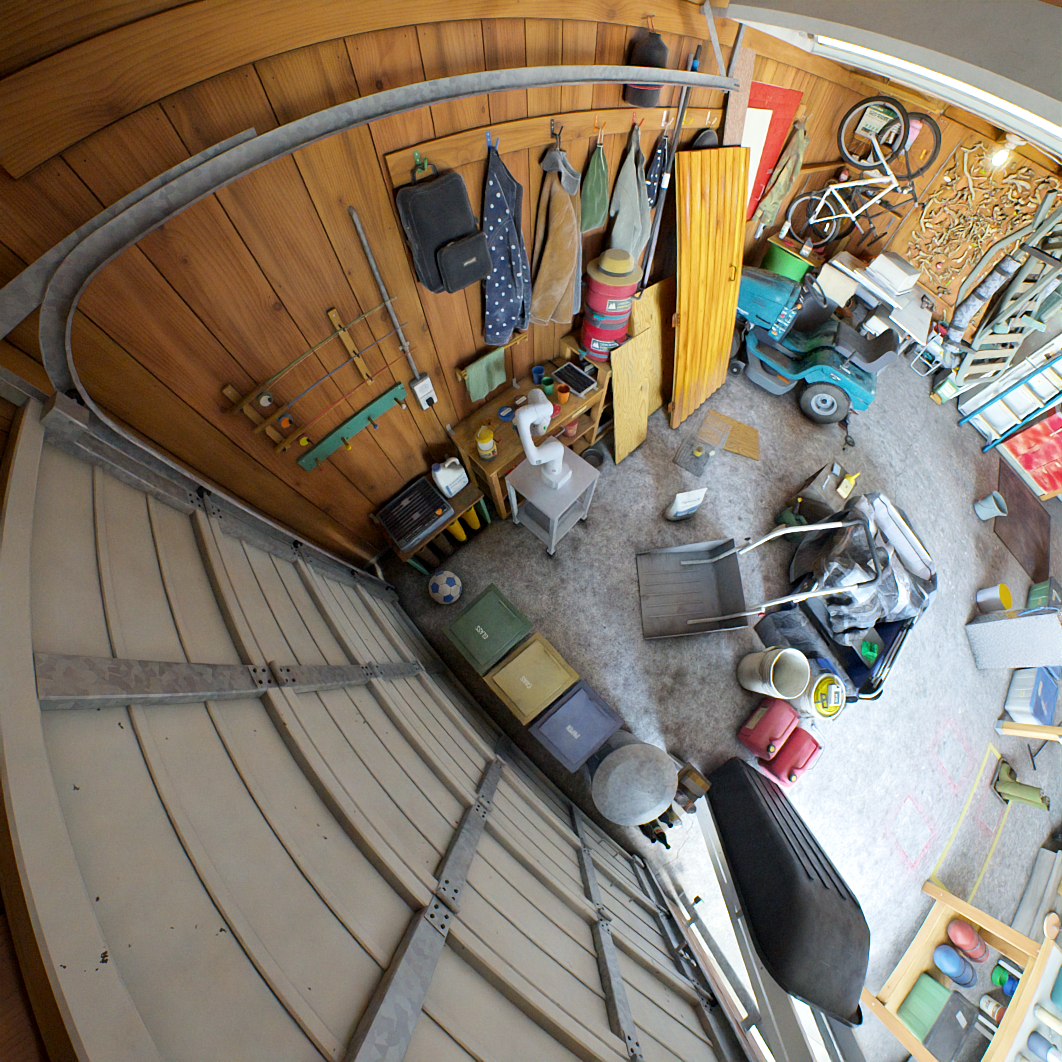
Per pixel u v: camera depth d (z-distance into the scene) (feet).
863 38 0.706
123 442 1.852
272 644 2.558
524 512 7.582
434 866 1.959
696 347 7.515
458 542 8.109
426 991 0.926
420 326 4.319
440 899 1.589
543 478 5.957
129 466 1.841
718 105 3.789
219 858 0.882
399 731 3.395
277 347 3.083
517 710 5.221
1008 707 5.365
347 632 3.993
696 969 2.539
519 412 4.905
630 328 7.076
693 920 4.186
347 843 1.566
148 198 1.066
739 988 2.541
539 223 4.050
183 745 1.152
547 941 1.912
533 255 4.533
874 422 9.374
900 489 8.385
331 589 4.745
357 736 2.665
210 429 3.061
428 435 6.202
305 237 2.455
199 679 1.467
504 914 1.921
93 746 0.746
